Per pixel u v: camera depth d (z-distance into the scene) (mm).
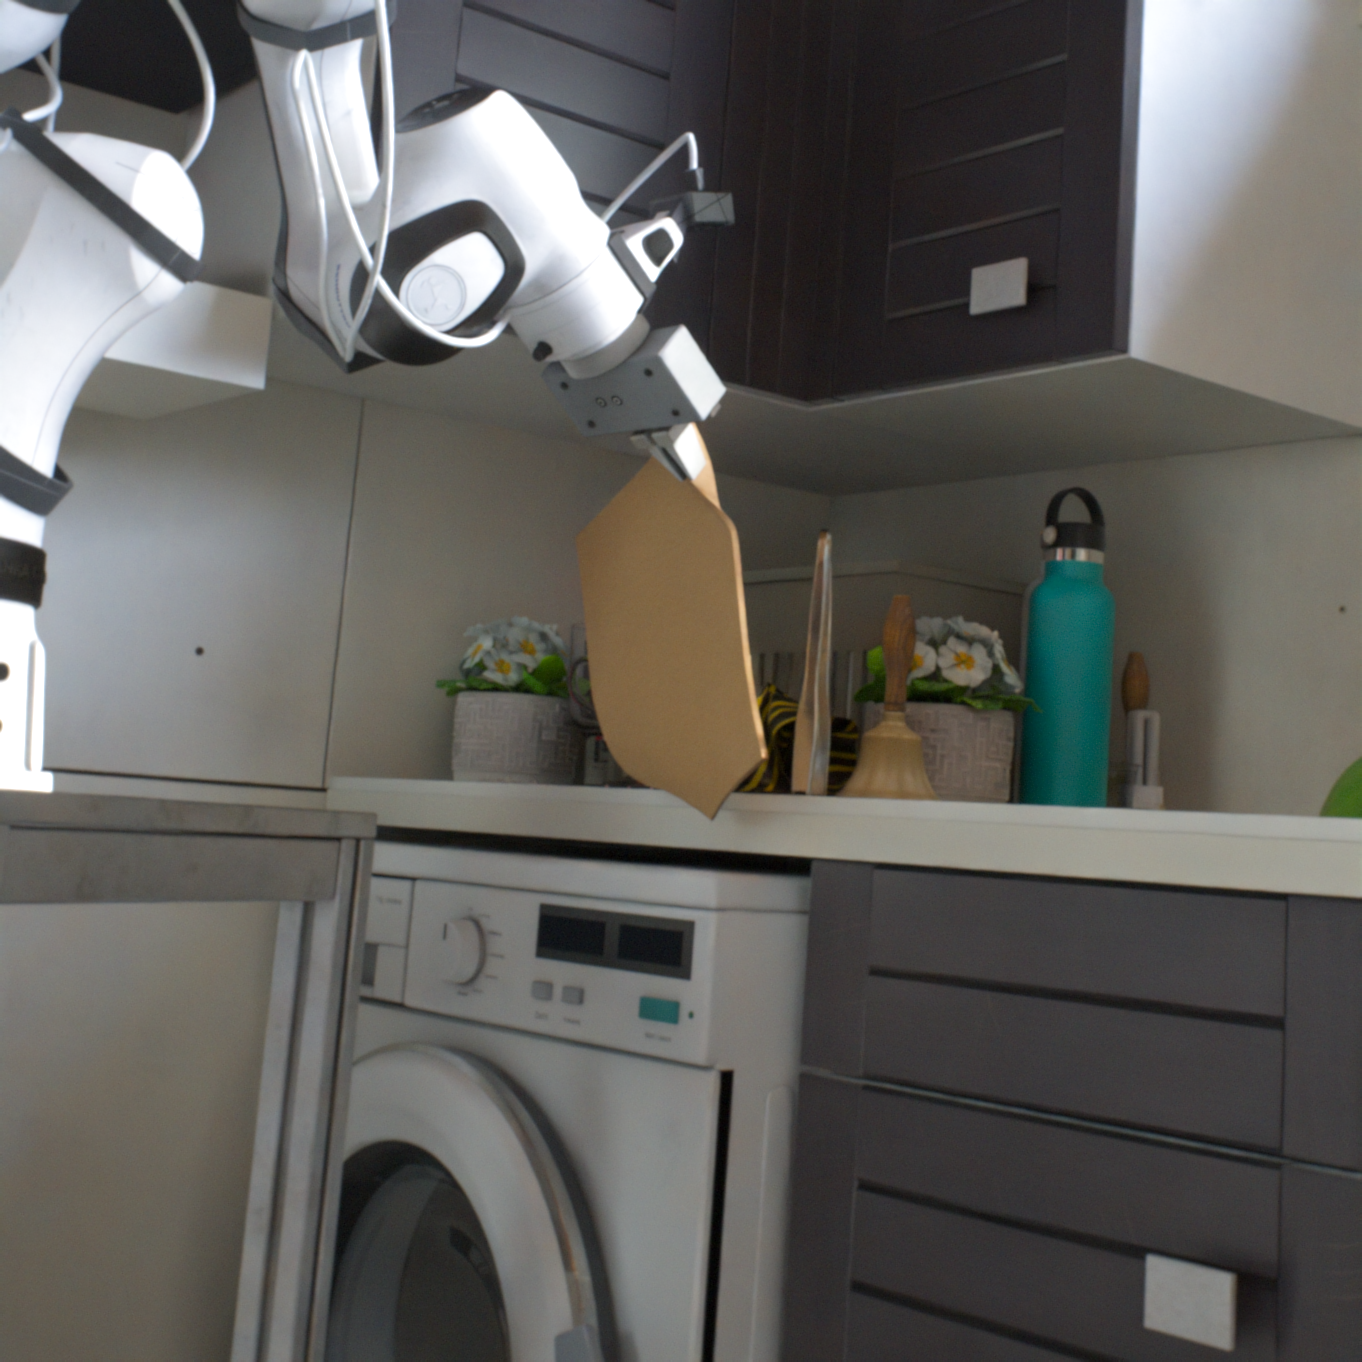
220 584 1836
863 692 1685
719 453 2106
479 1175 1457
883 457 2069
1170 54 1659
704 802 1399
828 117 1887
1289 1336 1082
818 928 1400
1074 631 1718
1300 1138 1096
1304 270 1754
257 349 1638
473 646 1902
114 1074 1734
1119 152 1610
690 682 1407
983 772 1628
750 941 1400
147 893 1071
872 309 1797
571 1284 1386
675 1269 1362
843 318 1824
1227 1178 1126
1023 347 1653
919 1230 1288
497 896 1573
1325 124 1795
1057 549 1749
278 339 1726
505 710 1852
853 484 2235
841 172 1860
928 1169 1290
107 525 1773
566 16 1706
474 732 1859
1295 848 1103
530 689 1874
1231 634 1882
